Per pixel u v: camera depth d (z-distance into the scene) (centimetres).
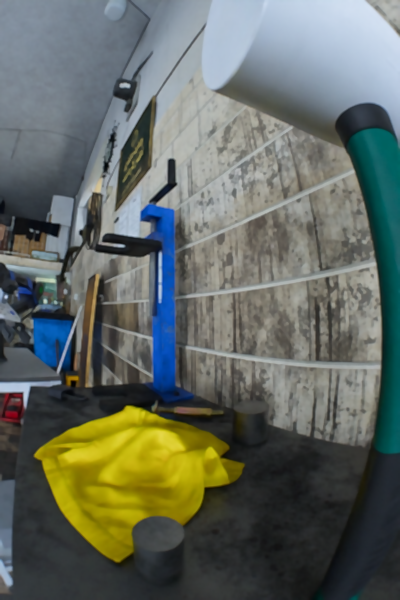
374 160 7.2
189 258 71.4
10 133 348.7
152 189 105.1
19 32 181.3
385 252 6.7
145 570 6.9
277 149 45.8
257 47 6.7
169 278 62.4
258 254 48.0
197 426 36.8
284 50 6.6
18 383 47.7
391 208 6.6
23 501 12.3
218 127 65.8
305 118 9.5
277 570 6.1
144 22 202.7
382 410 5.4
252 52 6.9
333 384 28.3
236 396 46.1
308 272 36.9
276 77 7.7
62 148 414.5
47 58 228.4
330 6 5.1
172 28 125.4
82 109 327.0
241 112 57.1
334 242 33.1
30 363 63.4
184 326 68.9
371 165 7.3
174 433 25.6
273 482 18.2
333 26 5.5
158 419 30.7
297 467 19.9
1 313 53.0
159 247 59.4
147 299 95.1
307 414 30.6
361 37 5.6
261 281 46.3
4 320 52.6
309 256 37.1
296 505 13.3
